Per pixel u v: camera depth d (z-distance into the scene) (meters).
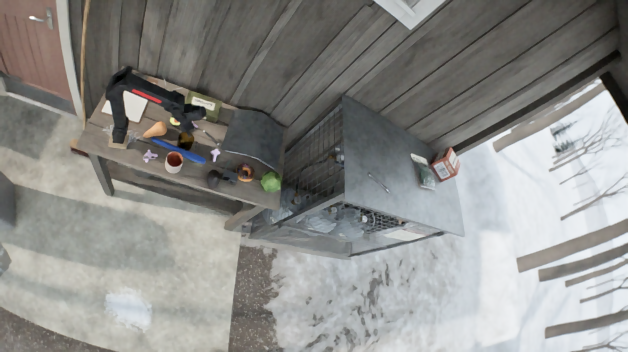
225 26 1.007
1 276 0.836
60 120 1.461
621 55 0.574
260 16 0.963
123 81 0.682
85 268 1.270
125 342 1.222
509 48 0.897
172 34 1.027
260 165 1.397
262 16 0.963
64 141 1.445
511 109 1.246
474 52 0.977
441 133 1.555
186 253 1.717
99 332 1.150
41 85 1.218
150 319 1.388
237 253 1.927
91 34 0.950
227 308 1.709
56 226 1.238
